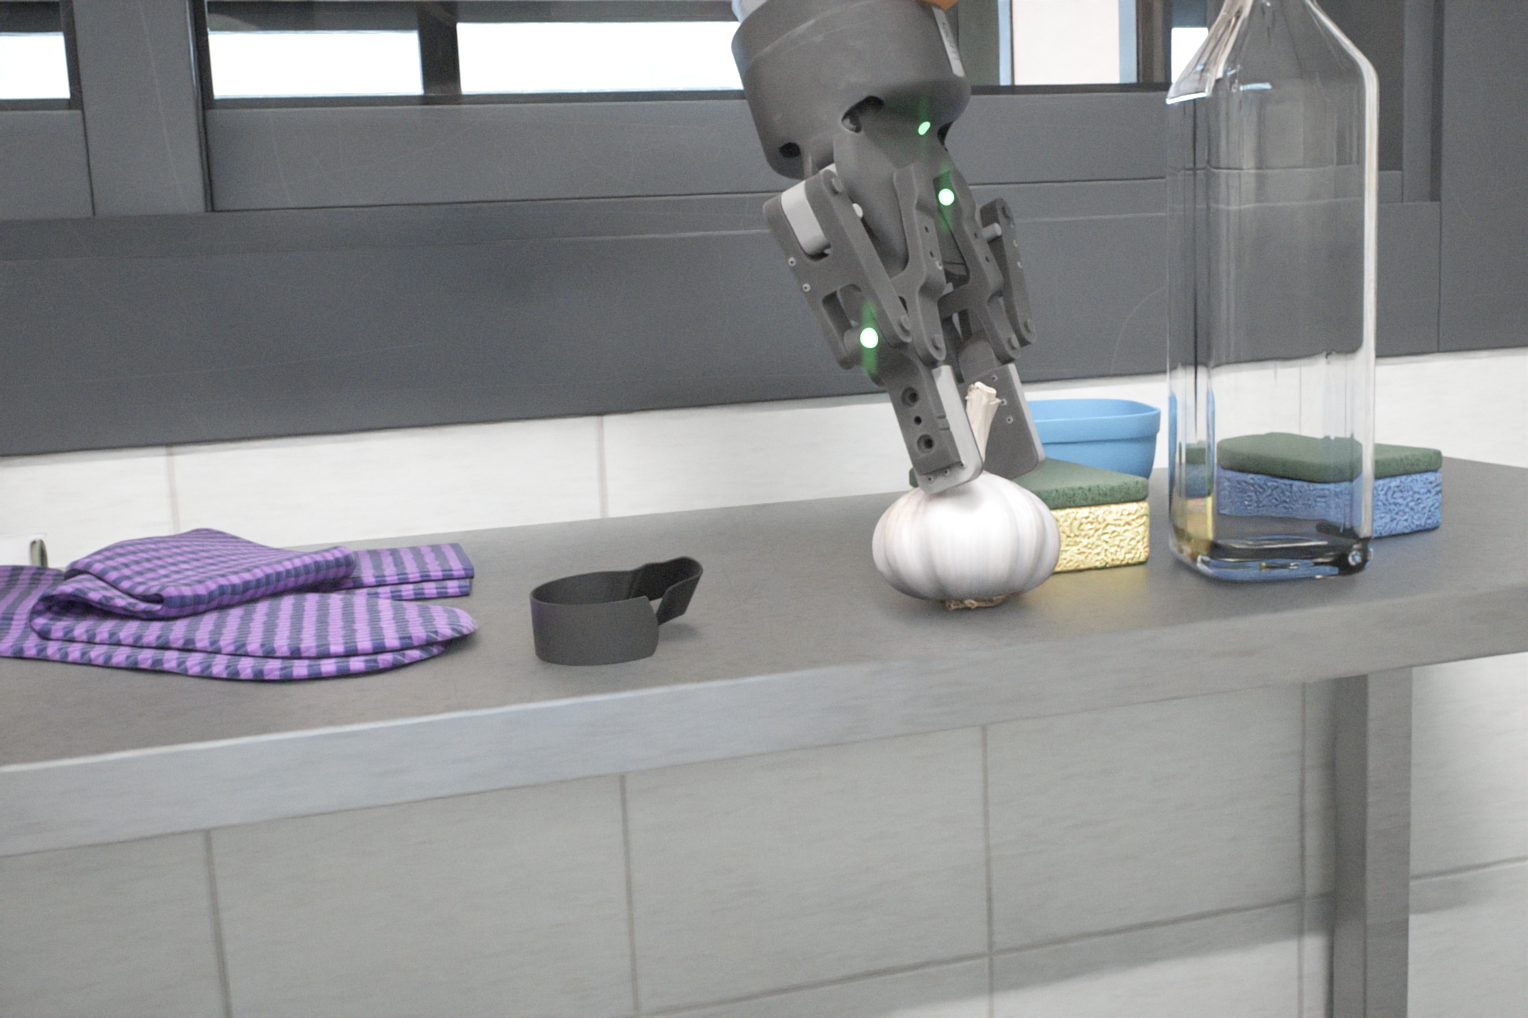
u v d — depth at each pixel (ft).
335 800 1.497
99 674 1.733
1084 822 3.016
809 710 1.620
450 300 2.548
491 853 2.698
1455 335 3.093
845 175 1.758
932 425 1.754
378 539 2.546
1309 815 3.158
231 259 2.447
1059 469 2.173
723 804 2.805
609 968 2.785
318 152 2.749
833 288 1.716
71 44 2.515
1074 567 2.027
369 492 2.564
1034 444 1.889
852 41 1.776
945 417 1.769
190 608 1.855
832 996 2.914
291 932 2.620
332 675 1.660
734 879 2.830
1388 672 2.988
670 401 2.671
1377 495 2.138
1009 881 2.987
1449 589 1.833
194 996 2.589
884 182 1.797
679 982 2.826
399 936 2.672
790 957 2.880
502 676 1.642
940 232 1.869
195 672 1.696
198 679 1.690
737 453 2.729
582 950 2.767
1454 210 3.056
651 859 2.781
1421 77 3.035
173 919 2.564
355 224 2.523
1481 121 3.047
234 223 2.473
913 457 1.770
